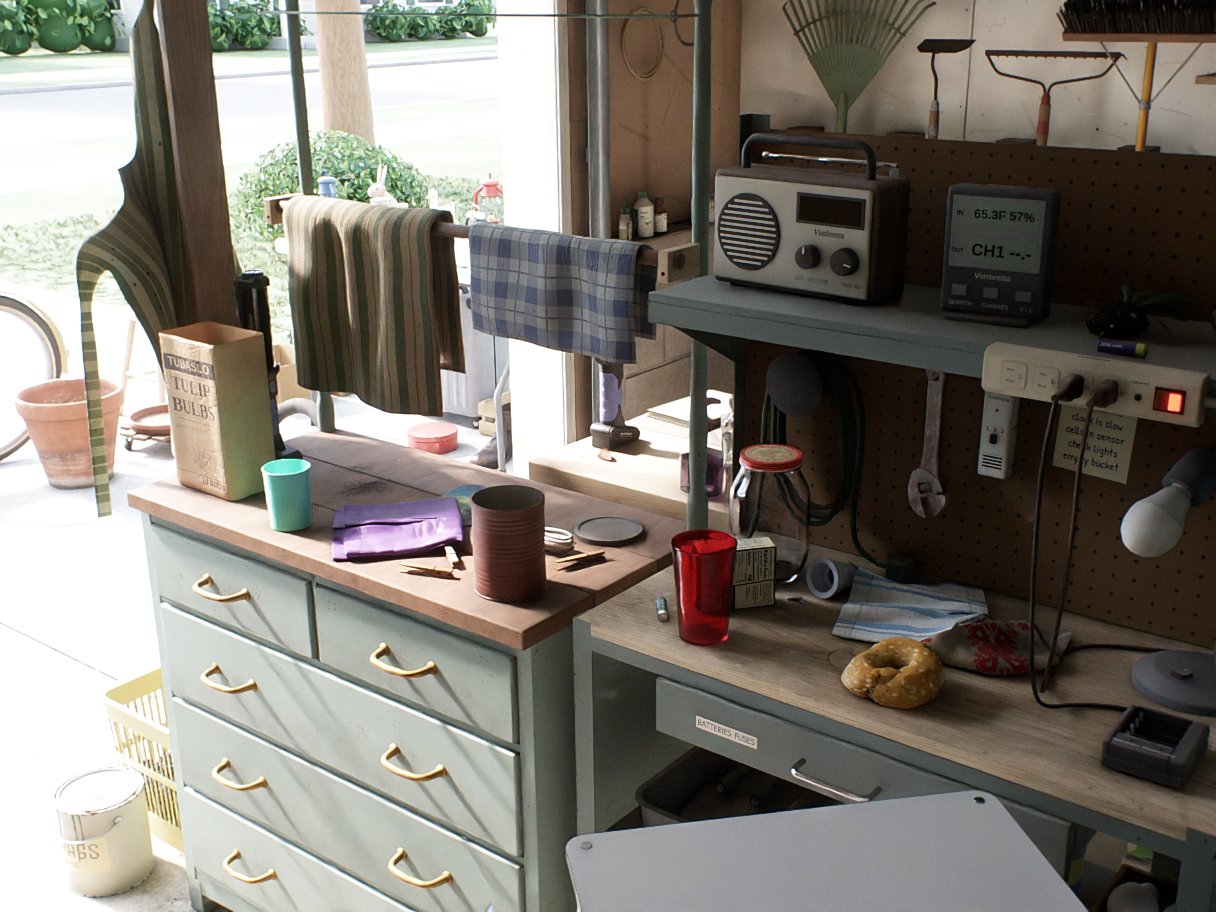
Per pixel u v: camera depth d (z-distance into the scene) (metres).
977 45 4.070
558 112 3.857
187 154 2.347
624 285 2.019
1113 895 1.762
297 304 2.471
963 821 1.399
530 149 3.992
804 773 1.621
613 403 2.474
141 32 2.310
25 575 4.184
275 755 2.334
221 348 2.238
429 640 1.996
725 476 2.353
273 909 2.472
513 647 1.899
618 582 2.002
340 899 2.327
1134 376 1.422
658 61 4.179
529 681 1.894
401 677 2.061
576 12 3.832
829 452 2.007
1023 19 3.968
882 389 1.925
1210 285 1.620
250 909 2.539
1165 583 1.749
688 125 4.413
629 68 4.070
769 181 1.760
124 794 2.711
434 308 2.289
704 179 1.986
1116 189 1.657
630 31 4.093
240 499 2.333
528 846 1.990
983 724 1.568
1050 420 1.407
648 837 1.378
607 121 3.891
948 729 1.559
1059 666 1.697
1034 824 1.479
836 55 4.235
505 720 1.938
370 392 2.413
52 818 2.968
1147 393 1.418
